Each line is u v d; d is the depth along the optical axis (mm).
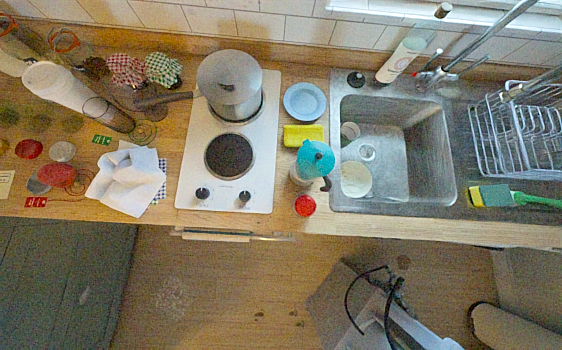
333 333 866
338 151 545
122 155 460
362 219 506
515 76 607
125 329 1179
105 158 452
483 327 1193
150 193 485
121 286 1128
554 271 1100
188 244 1309
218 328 1206
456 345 505
